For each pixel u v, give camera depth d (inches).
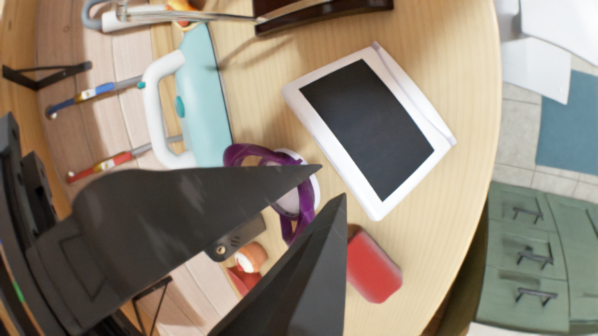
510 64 20.91
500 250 15.17
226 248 14.47
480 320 9.78
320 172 10.69
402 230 8.38
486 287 12.31
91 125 14.91
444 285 7.41
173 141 20.60
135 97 18.09
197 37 12.39
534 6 2.94
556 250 10.17
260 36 9.62
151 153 20.46
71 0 9.03
